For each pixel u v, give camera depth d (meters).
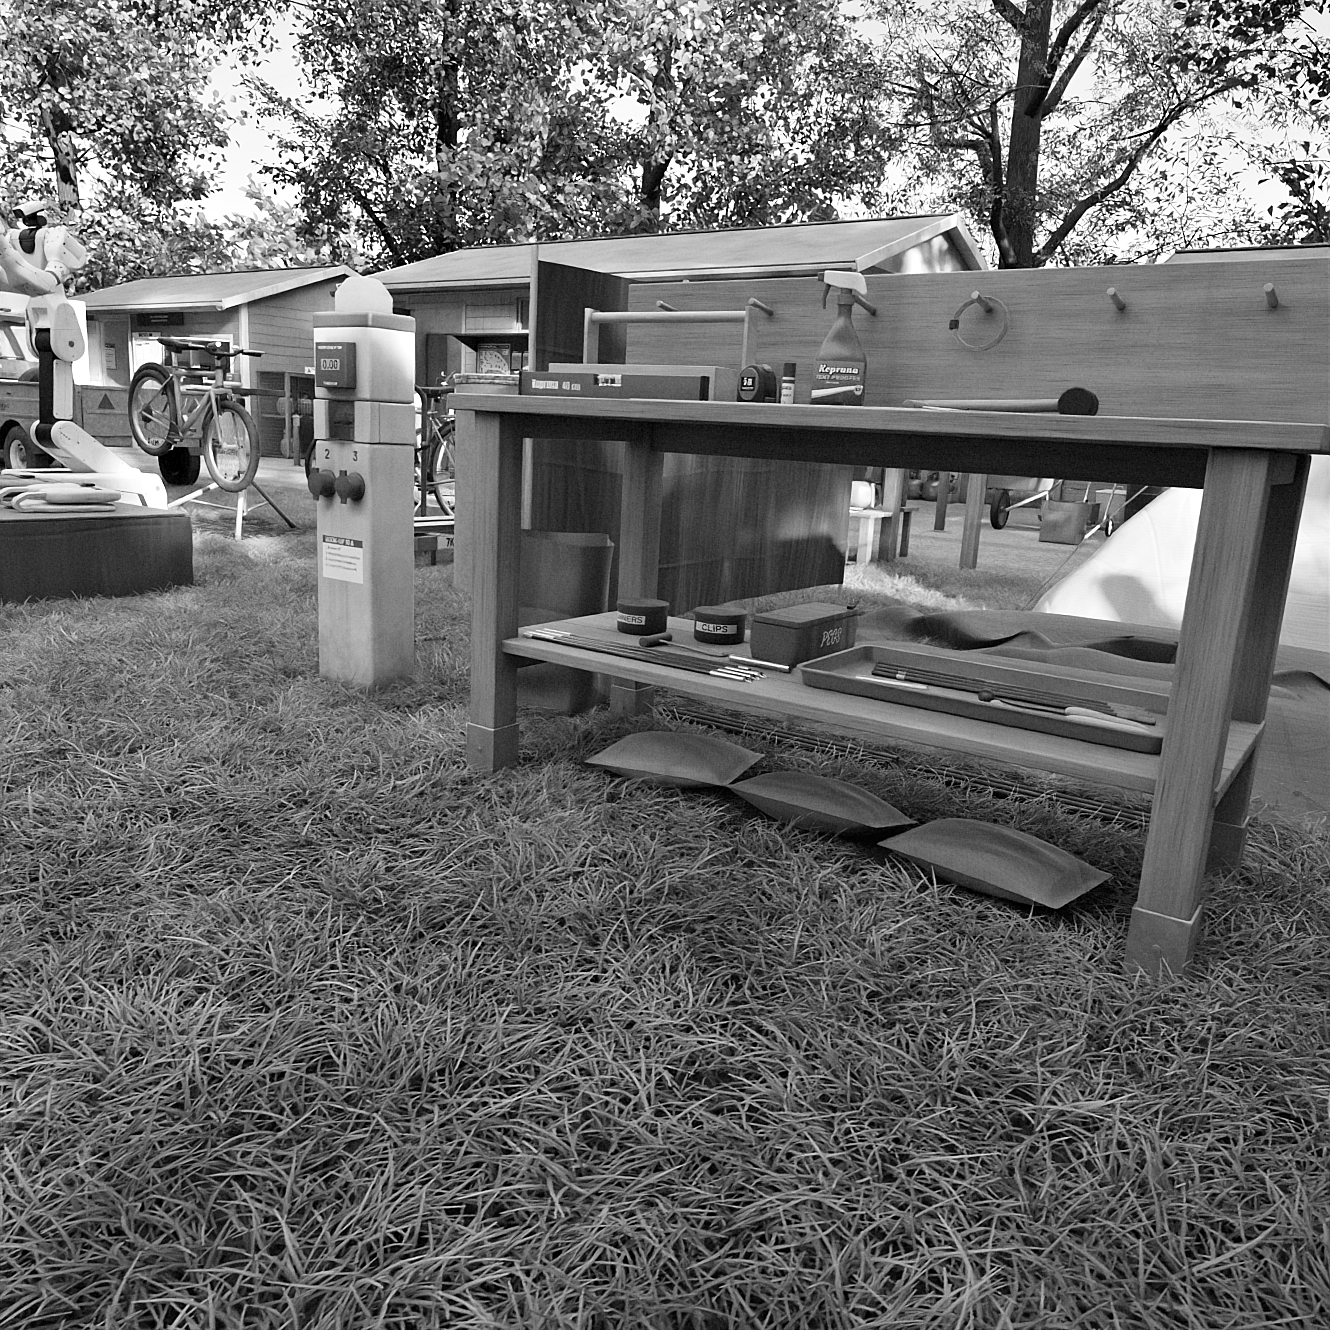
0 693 2.635
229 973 1.383
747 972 1.428
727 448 2.369
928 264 11.520
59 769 2.135
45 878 1.592
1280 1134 1.160
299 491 9.362
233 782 2.084
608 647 2.131
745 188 18.243
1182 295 1.851
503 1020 1.261
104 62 18.815
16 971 1.310
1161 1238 1.010
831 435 2.220
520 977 1.345
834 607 2.247
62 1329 0.821
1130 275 1.894
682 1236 0.961
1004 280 2.020
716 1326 0.897
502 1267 0.918
